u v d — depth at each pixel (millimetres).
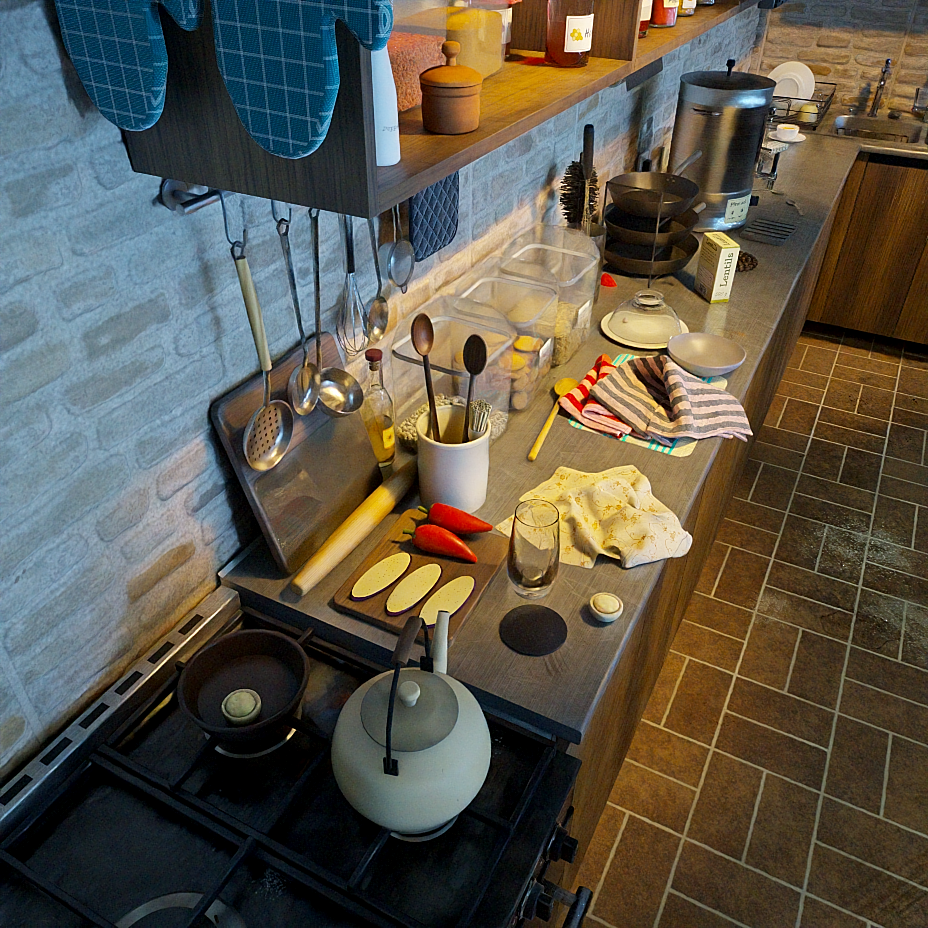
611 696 1375
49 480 939
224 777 1041
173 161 879
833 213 3307
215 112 818
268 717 1055
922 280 3511
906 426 3283
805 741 2092
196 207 945
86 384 950
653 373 1663
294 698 1040
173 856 958
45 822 990
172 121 850
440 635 1027
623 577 1285
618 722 1585
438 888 931
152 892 924
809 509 2851
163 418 1082
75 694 1083
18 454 894
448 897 923
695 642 2356
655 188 2254
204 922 876
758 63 3899
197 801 987
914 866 1832
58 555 983
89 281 912
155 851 962
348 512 1382
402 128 1002
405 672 954
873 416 3341
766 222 2548
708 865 1829
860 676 2262
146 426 1058
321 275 1302
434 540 1280
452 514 1315
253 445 1168
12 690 986
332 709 1127
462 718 921
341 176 788
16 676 985
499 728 1086
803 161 3128
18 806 965
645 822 1910
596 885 1791
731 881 1801
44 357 886
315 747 1078
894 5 3540
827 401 3432
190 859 955
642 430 1583
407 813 878
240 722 1027
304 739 1088
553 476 1487
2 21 751
